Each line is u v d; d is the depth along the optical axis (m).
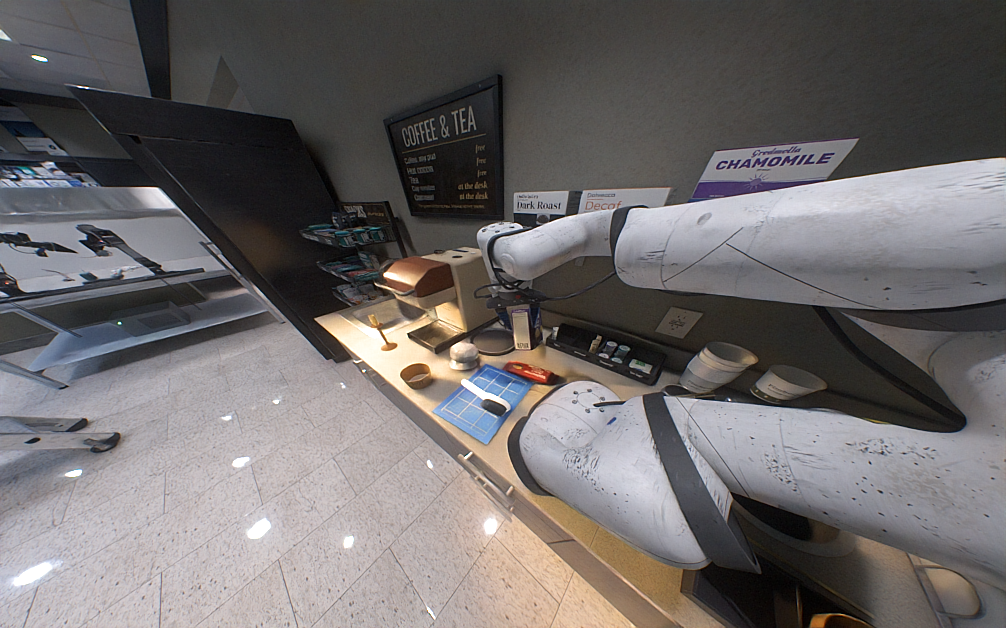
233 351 2.133
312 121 1.128
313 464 1.205
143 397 1.650
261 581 0.838
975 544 0.087
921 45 0.271
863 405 0.479
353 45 0.737
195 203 1.044
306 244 1.398
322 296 1.594
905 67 0.283
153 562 0.889
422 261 0.660
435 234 1.058
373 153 0.989
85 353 1.826
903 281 0.094
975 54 0.258
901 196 0.091
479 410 0.578
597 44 0.423
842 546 0.345
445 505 1.032
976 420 0.095
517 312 0.542
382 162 0.988
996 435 0.086
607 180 0.536
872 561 0.332
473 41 0.536
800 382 0.484
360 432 1.364
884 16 0.274
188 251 2.494
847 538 0.353
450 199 0.860
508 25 0.482
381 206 1.103
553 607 0.770
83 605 0.797
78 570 0.874
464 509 1.017
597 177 0.544
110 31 1.661
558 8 0.426
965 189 0.081
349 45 0.746
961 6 0.249
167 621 0.763
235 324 2.603
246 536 0.952
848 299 0.111
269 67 1.083
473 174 0.736
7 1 1.398
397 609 0.774
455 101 0.634
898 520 0.102
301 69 0.955
